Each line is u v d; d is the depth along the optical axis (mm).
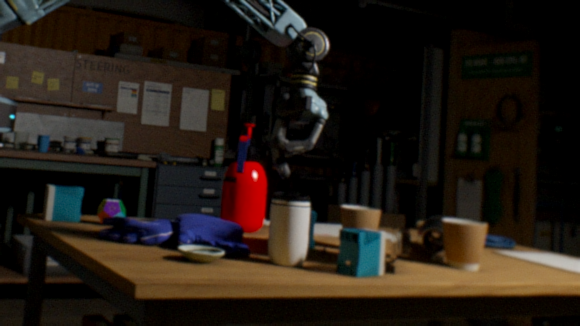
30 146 4635
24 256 4038
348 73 10274
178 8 10276
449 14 6644
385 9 6287
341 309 1414
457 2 15718
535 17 16373
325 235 2133
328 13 14222
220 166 5026
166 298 1210
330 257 1696
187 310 1272
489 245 2200
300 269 1484
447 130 5487
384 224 5534
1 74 4531
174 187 4387
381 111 10138
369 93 10023
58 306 4207
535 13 16400
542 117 5636
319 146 10318
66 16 8944
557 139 5568
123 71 4888
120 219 1722
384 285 1408
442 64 5792
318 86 9659
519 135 4895
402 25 14995
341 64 10744
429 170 5654
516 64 4992
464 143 5244
